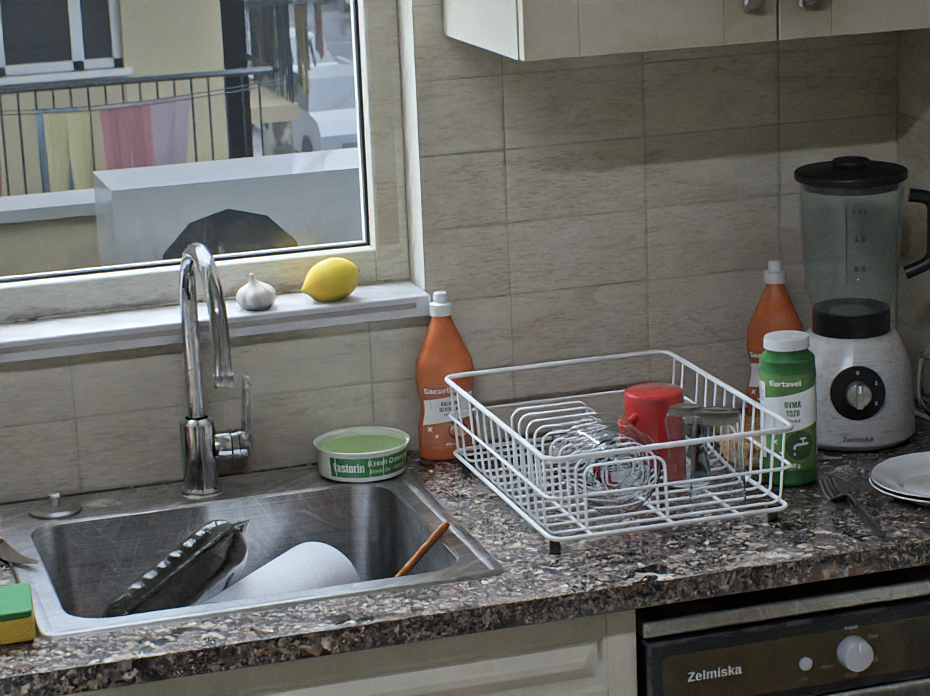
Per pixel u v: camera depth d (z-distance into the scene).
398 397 3.229
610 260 3.276
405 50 3.167
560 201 3.235
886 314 3.148
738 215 3.318
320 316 3.138
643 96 3.238
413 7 3.114
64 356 3.049
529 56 2.825
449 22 3.095
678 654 2.763
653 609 2.787
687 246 3.306
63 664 2.531
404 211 3.246
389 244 3.250
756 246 3.337
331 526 3.106
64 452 3.107
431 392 3.170
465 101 3.163
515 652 2.726
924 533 2.826
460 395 3.180
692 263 3.314
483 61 3.158
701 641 2.768
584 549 2.821
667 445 2.794
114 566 3.029
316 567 2.966
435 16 3.125
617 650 2.756
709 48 3.249
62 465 3.110
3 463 3.087
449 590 2.703
